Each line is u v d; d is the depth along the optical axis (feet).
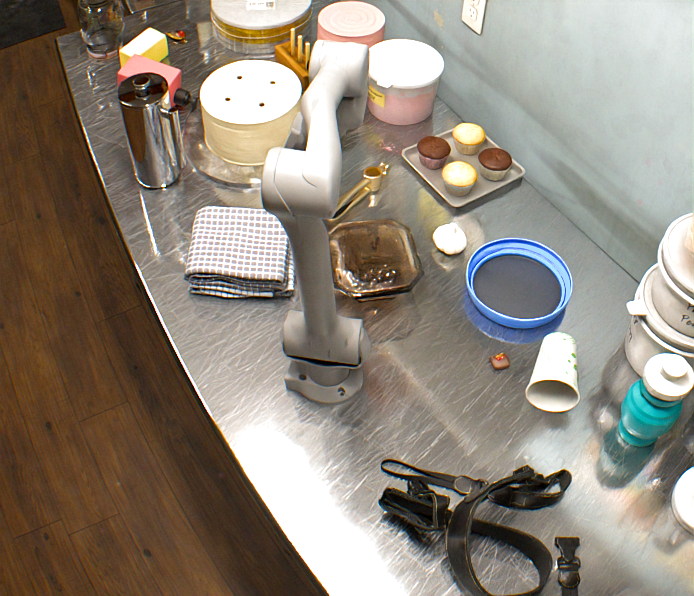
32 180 7.056
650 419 3.149
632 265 4.738
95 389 5.404
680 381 3.092
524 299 3.946
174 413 5.540
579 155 4.796
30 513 4.149
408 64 4.864
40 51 8.895
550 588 2.655
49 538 4.059
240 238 3.542
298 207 2.212
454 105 5.723
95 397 5.340
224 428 2.873
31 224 6.575
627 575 2.768
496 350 3.652
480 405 3.363
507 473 3.091
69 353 5.580
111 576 4.061
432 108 5.065
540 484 3.021
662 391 3.037
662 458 3.317
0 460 4.386
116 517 4.512
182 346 3.144
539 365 3.428
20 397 4.977
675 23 3.899
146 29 5.098
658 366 3.139
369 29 5.150
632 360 3.721
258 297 3.526
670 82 4.048
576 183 4.904
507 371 3.562
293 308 3.537
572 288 4.108
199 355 3.138
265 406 3.038
